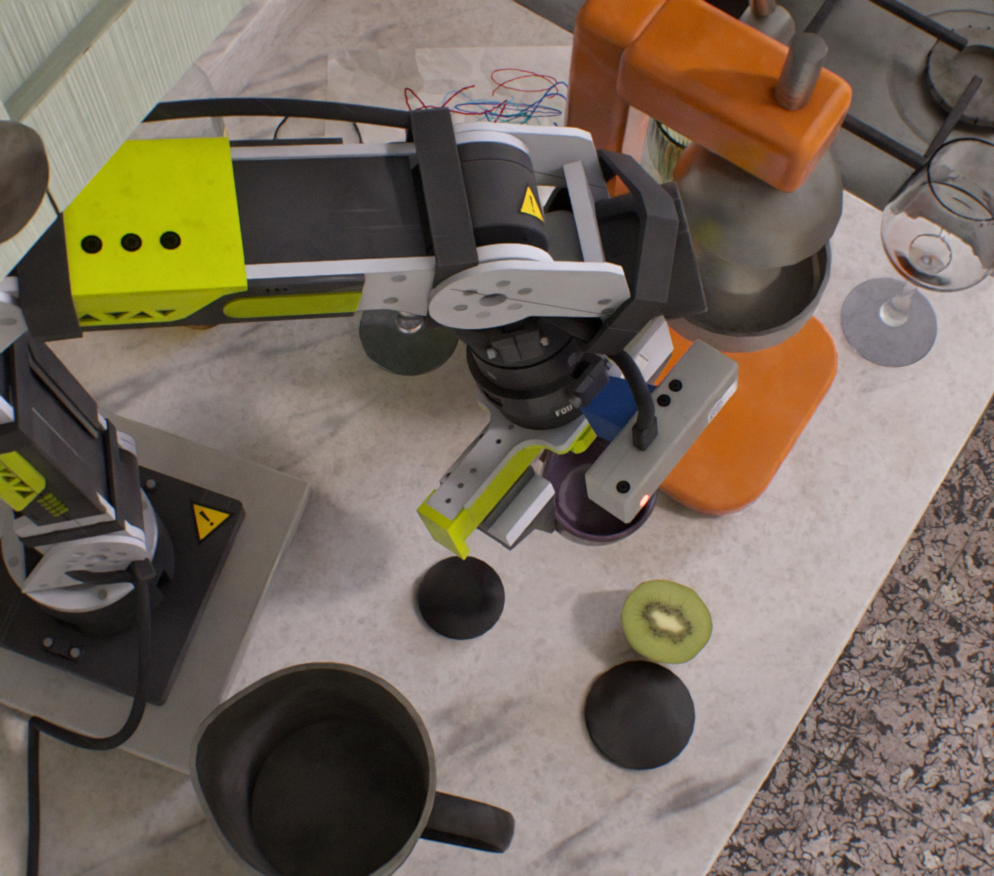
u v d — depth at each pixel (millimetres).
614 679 990
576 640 1005
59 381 759
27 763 968
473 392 1067
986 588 1935
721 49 747
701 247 885
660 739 976
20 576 910
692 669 1000
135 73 448
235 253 594
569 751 979
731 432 1037
